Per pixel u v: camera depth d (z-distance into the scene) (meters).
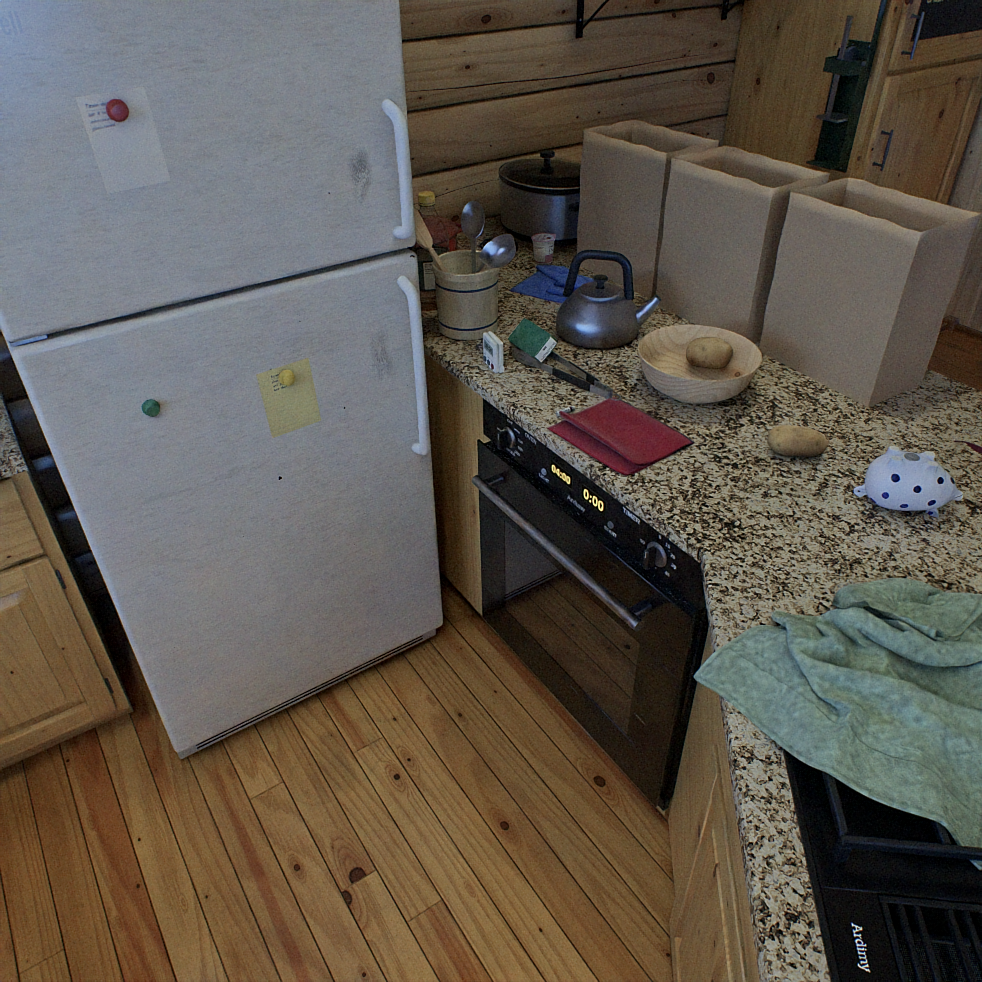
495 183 2.575
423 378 1.723
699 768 1.460
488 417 1.791
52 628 1.812
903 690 0.974
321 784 1.995
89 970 1.659
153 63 1.216
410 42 2.223
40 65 1.141
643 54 2.646
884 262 1.507
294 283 1.523
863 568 1.259
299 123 1.378
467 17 2.259
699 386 1.571
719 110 2.967
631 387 1.722
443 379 1.986
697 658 1.504
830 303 1.639
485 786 1.984
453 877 1.803
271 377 1.588
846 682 0.992
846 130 2.560
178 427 1.531
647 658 1.548
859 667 1.028
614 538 1.530
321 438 1.727
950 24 2.511
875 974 0.785
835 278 1.609
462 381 1.804
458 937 1.699
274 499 1.738
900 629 1.071
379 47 1.390
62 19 1.129
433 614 2.229
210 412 1.552
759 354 1.644
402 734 2.110
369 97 1.423
